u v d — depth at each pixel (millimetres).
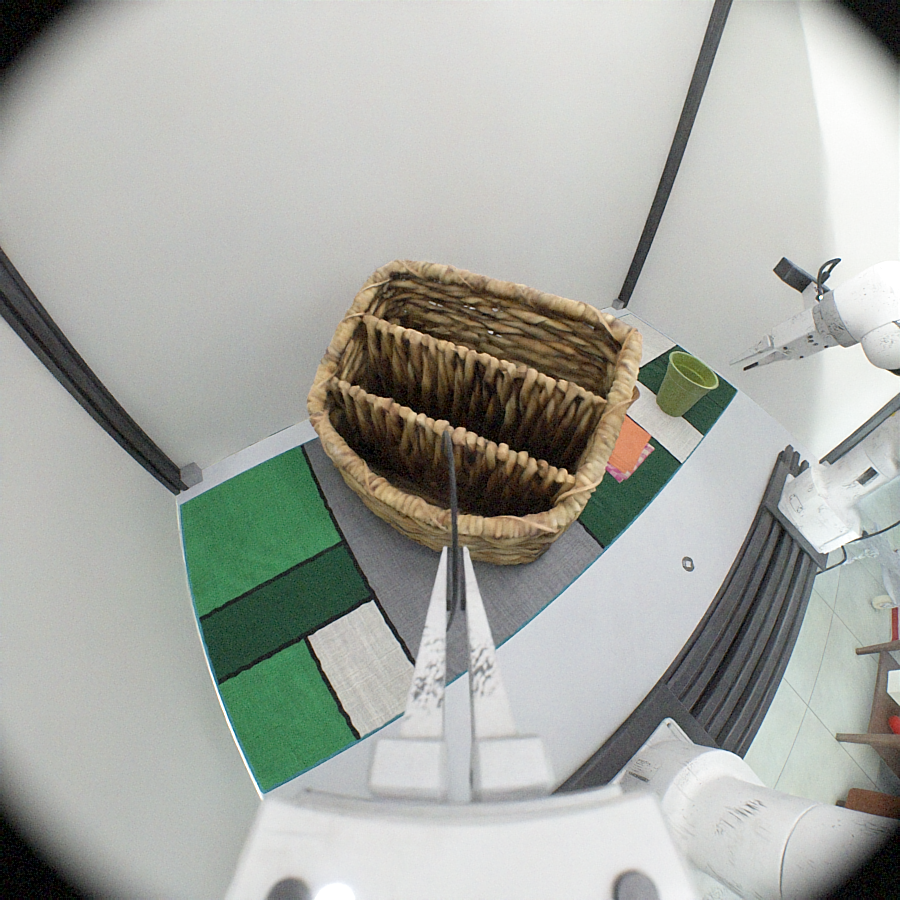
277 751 230
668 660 310
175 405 355
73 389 222
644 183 570
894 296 146
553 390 323
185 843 97
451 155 341
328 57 183
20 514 124
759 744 633
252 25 129
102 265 194
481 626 83
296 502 430
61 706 91
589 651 325
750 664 262
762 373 623
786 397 586
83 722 98
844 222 315
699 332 738
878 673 592
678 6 235
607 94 350
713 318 684
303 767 224
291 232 311
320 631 325
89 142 120
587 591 373
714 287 642
